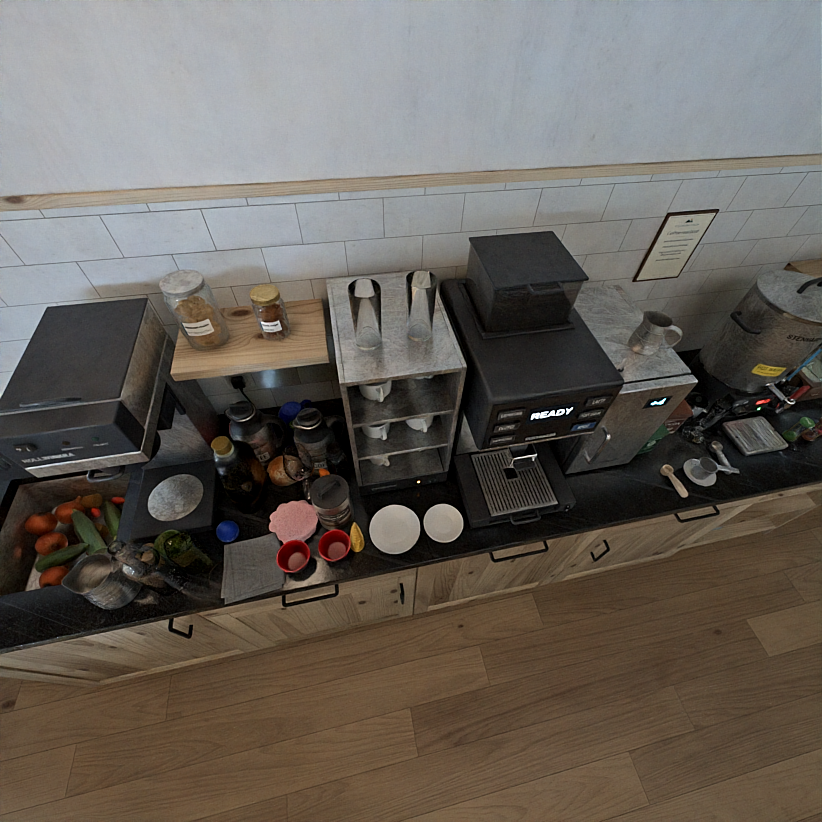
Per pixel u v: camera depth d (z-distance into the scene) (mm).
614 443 1211
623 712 1695
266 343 1022
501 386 886
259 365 986
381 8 716
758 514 1870
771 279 1249
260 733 1608
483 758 1589
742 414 1427
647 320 1023
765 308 1219
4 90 698
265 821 1460
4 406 758
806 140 1087
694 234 1232
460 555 1165
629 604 1953
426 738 1619
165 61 711
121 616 1034
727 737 1659
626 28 813
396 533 1179
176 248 953
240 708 1653
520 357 942
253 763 1553
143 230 908
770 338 1241
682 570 2061
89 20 656
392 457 1259
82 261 932
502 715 1673
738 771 1596
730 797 1549
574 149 978
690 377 1039
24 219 844
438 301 1007
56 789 1488
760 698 1744
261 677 1719
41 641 995
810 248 1397
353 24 725
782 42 892
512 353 949
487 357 938
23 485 1277
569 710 1692
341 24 722
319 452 1196
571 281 904
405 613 1757
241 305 1107
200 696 1671
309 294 1125
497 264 924
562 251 968
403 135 878
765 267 1424
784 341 1226
